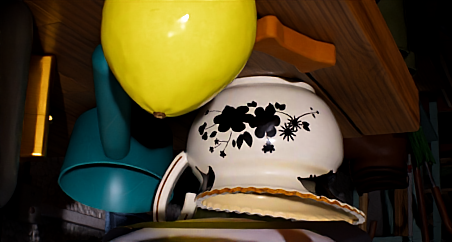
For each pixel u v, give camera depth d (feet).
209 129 1.275
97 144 1.454
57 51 1.226
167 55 0.752
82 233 3.368
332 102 1.469
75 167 1.598
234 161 1.248
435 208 10.261
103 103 1.225
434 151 10.490
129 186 1.655
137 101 0.793
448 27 4.376
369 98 1.425
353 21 1.072
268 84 1.298
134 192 1.647
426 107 11.351
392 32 5.271
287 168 1.245
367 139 5.280
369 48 1.174
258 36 1.058
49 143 1.877
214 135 1.263
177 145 1.850
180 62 0.756
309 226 0.305
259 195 1.461
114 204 1.635
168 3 0.747
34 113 1.201
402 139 5.274
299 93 1.289
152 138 1.497
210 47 0.759
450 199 14.598
